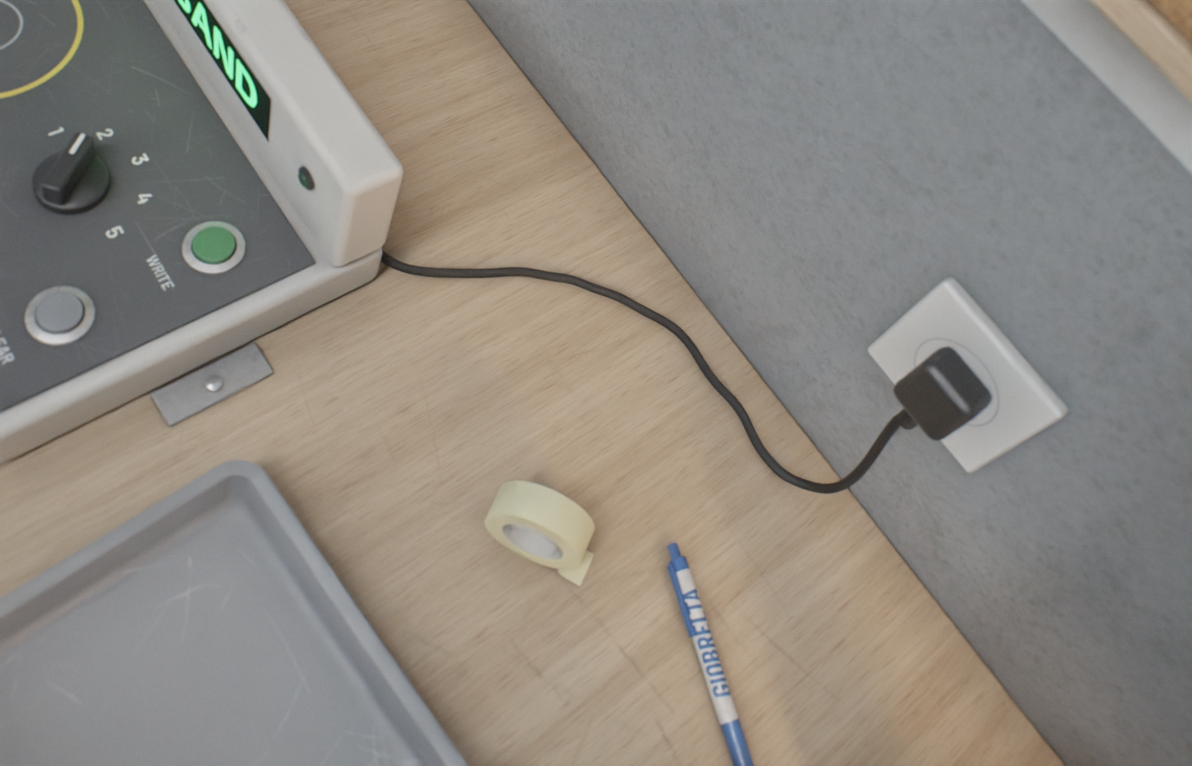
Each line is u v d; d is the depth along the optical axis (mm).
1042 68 465
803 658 613
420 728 509
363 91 736
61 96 619
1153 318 470
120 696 501
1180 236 446
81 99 621
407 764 521
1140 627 542
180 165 617
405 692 515
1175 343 467
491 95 767
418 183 709
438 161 723
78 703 494
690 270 725
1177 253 450
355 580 565
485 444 626
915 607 650
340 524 578
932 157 530
